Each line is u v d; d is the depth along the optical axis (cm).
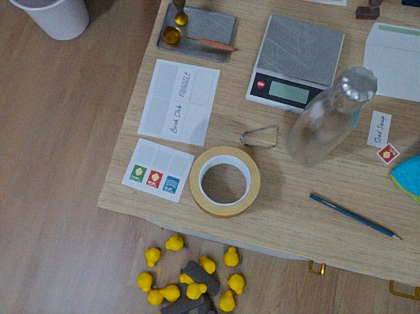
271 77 66.9
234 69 69.7
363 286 141.4
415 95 67.6
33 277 143.8
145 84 69.2
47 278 143.6
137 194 64.3
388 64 69.2
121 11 171.5
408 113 67.2
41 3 168.2
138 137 66.8
